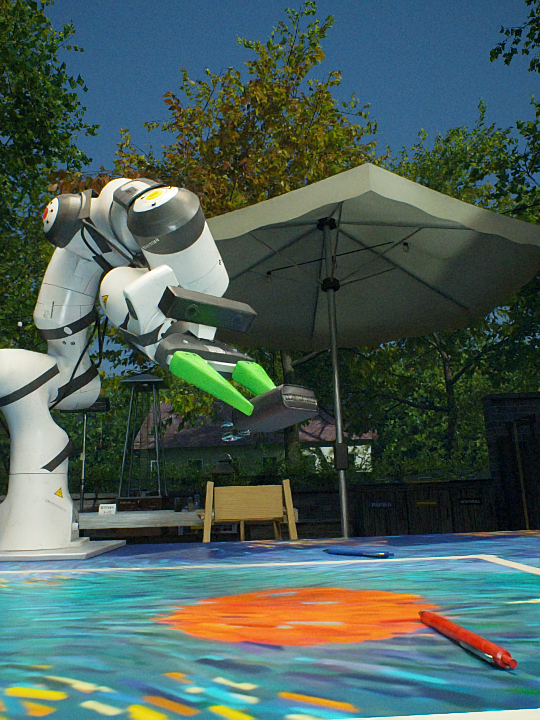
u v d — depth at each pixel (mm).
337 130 18886
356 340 4763
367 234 3781
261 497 2429
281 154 17782
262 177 18766
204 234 746
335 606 495
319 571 720
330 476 9993
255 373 648
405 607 479
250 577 688
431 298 4300
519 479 5683
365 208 3228
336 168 19042
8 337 16530
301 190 2508
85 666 337
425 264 3886
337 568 743
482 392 31683
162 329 689
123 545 1204
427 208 2503
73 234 1029
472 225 2650
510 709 249
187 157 16140
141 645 383
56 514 1067
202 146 18492
